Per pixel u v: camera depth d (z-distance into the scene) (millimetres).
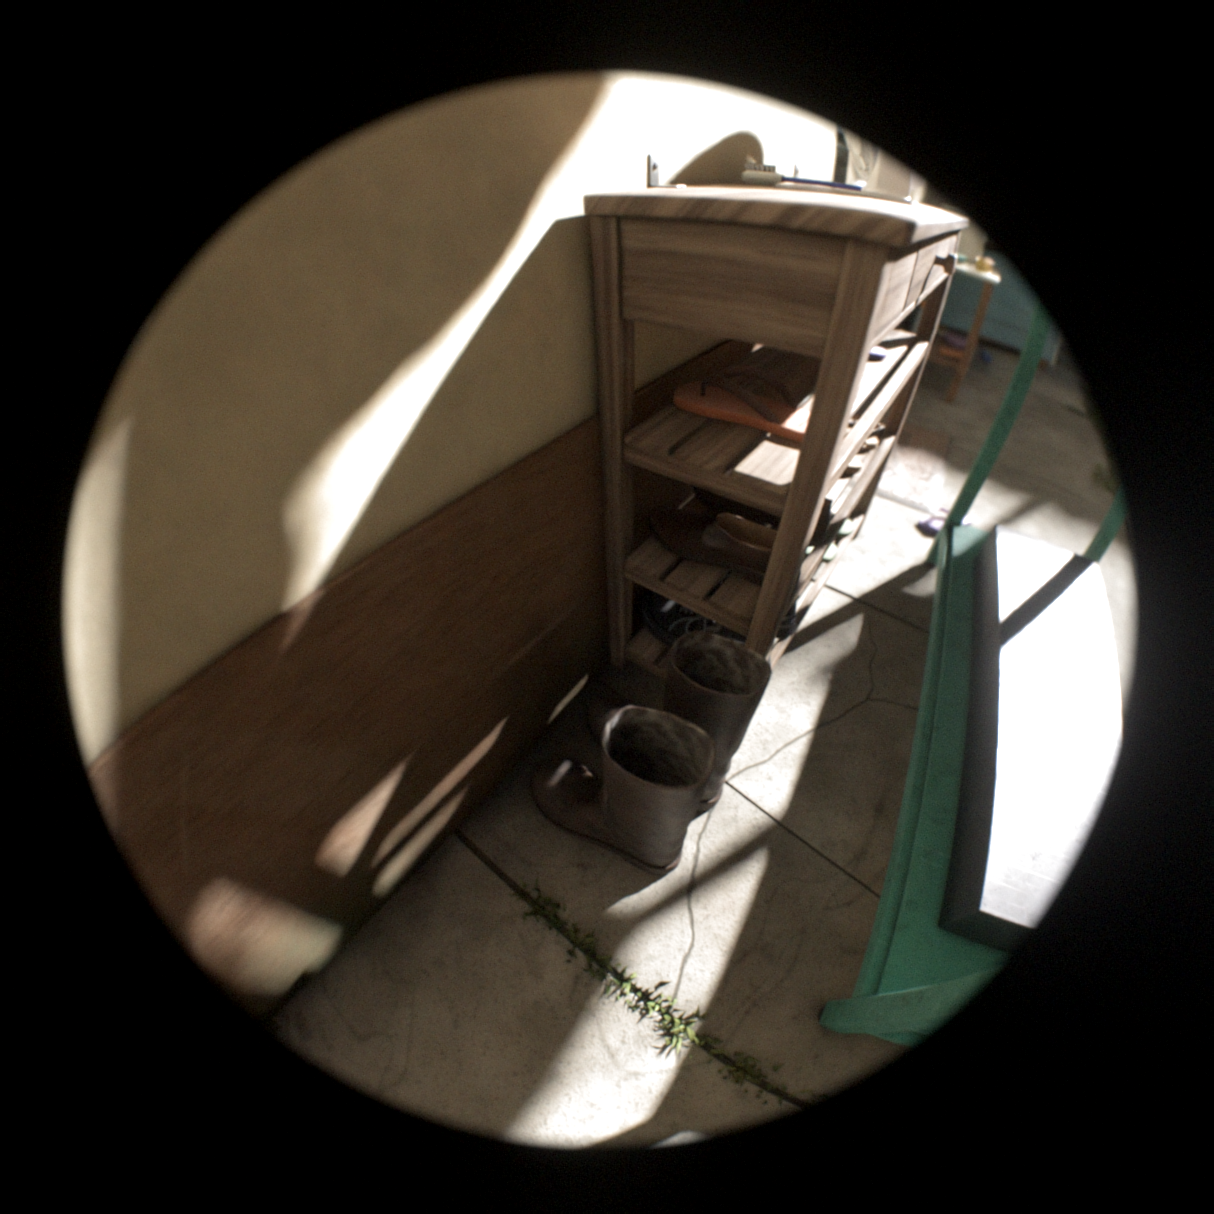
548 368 520
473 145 330
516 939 669
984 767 592
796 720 903
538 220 417
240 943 477
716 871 726
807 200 368
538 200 405
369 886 651
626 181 474
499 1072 548
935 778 656
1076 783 525
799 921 666
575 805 742
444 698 611
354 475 395
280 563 374
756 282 400
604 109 399
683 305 457
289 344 306
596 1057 560
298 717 438
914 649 1003
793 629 931
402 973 636
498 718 742
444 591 528
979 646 780
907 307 493
